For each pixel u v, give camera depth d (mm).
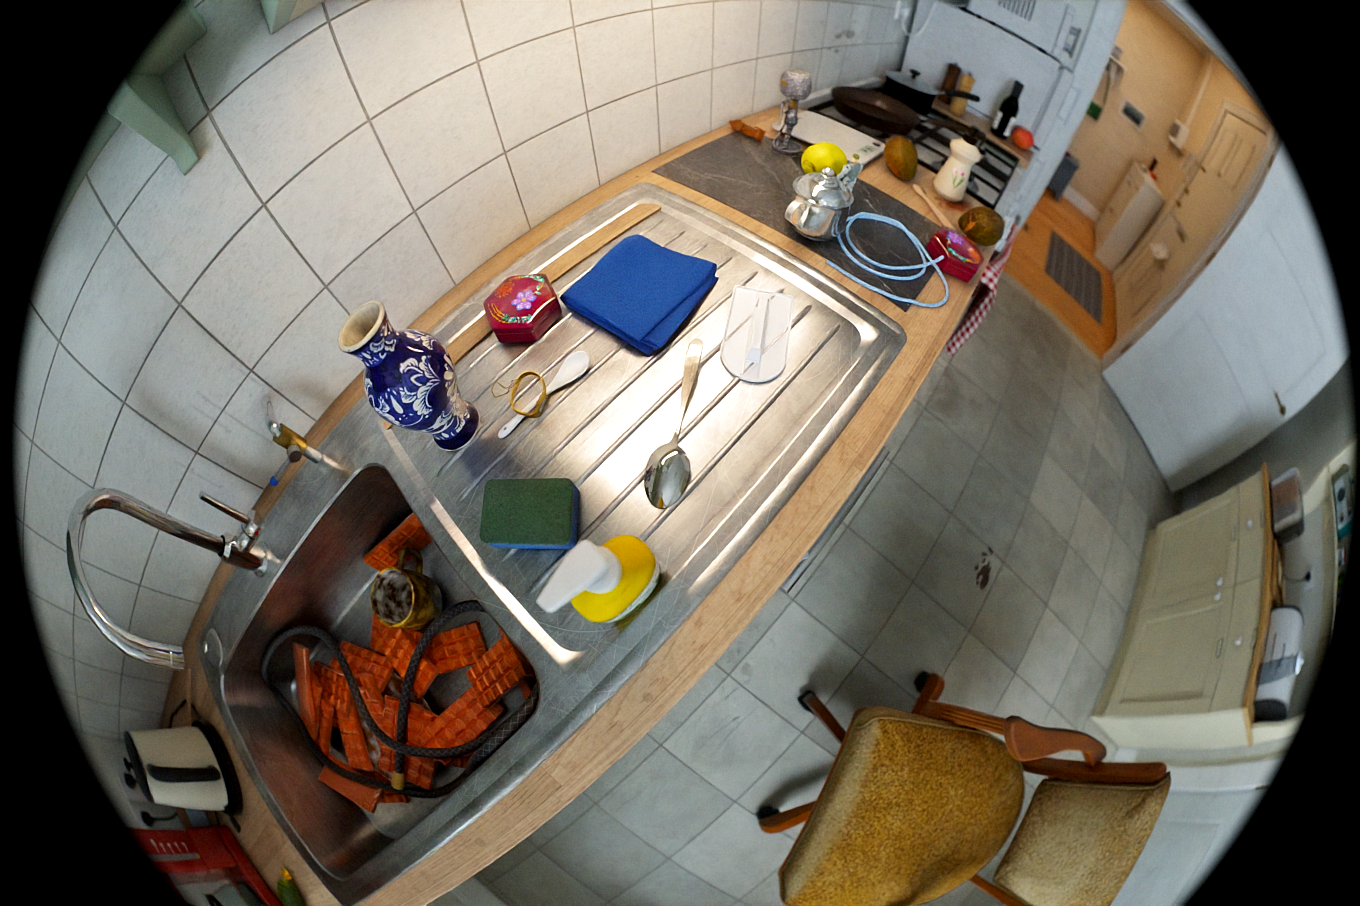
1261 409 511
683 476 425
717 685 1130
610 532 415
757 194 616
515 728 341
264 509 414
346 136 266
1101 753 388
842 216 511
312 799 307
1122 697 813
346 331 280
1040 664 1067
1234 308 553
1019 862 360
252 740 287
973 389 1512
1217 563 611
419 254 464
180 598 296
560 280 549
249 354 317
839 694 1104
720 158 666
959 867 443
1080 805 335
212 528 346
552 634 375
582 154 556
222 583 363
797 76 511
